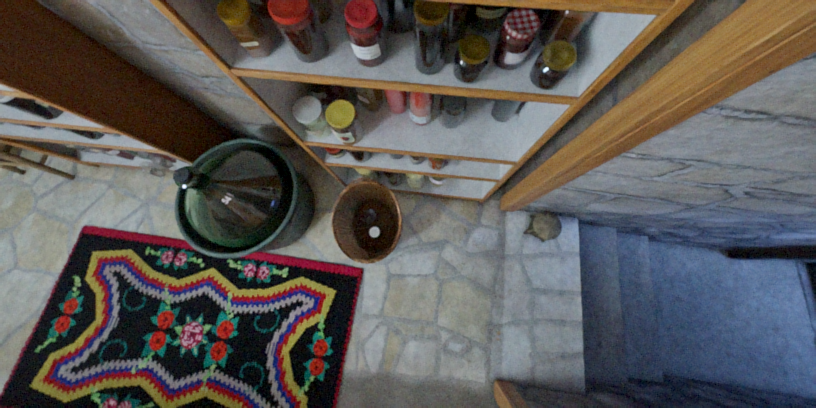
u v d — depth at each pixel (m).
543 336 1.444
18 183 1.712
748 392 1.756
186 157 1.342
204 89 1.221
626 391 1.491
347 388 1.405
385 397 1.391
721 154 0.701
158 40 0.945
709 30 0.454
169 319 1.496
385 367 1.423
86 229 1.626
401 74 0.612
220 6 0.541
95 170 1.723
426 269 1.537
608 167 0.858
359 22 0.510
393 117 1.020
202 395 1.405
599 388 1.479
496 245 1.562
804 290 1.988
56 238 1.624
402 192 1.571
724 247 1.976
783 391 1.844
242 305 1.504
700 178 0.861
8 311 1.533
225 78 1.121
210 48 0.566
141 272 1.560
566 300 1.484
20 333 1.505
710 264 2.039
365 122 1.017
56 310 1.521
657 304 1.979
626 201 1.180
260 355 1.443
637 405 1.330
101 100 0.990
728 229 1.462
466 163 1.203
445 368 1.416
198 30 0.536
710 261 2.044
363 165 1.210
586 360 1.576
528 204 1.440
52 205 1.674
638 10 0.384
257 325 1.479
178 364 1.442
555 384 1.390
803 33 0.361
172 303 1.515
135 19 0.864
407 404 1.382
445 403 1.380
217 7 0.540
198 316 1.496
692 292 1.995
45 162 1.743
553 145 1.043
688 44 0.516
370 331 1.466
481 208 1.615
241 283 1.533
